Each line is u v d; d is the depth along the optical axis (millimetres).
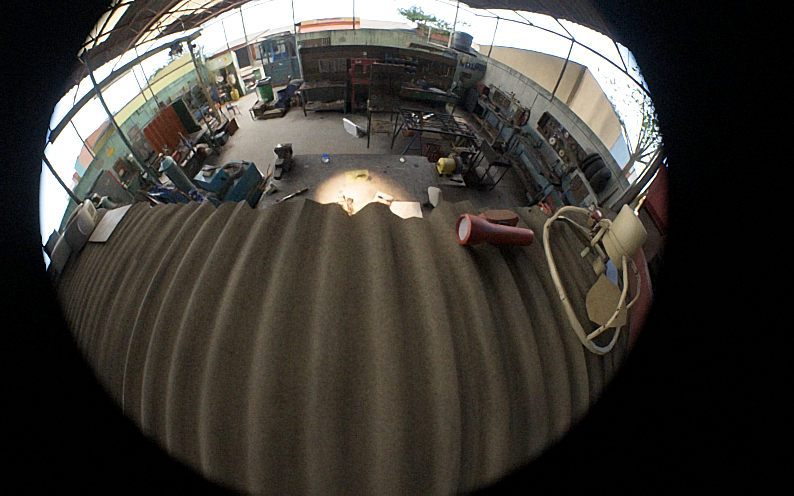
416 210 1666
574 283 154
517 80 2787
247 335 169
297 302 214
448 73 3775
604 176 798
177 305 167
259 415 80
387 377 135
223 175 1795
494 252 259
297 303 213
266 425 71
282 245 287
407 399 111
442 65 3606
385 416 96
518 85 2823
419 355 160
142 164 1473
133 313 110
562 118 1750
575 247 224
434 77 3964
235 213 336
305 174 1932
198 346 132
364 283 244
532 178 2901
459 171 1874
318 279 244
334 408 104
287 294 216
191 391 72
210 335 153
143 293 155
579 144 1444
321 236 310
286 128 4211
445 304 198
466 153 2590
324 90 4518
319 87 3859
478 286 212
